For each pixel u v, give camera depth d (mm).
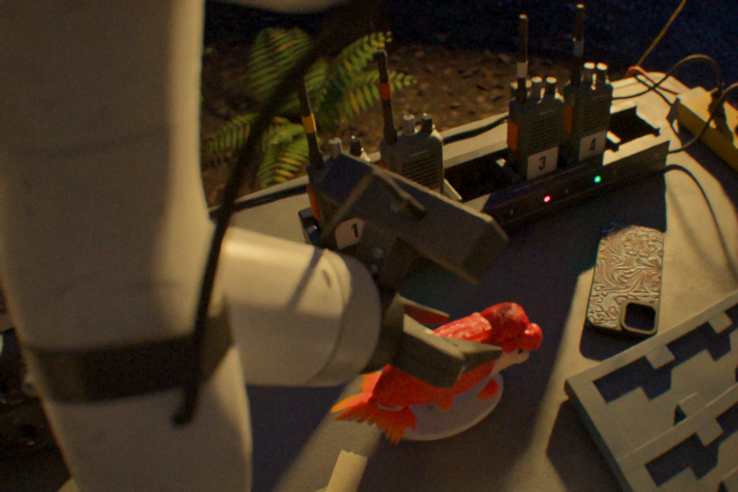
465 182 653
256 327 249
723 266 559
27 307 168
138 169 169
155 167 174
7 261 169
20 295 168
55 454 489
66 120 145
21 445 471
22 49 129
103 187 163
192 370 180
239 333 244
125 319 175
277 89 141
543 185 610
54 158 150
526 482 433
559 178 615
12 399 435
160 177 179
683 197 644
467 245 290
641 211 636
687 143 720
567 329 535
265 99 143
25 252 166
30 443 449
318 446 481
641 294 536
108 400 172
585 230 625
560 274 585
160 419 182
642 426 437
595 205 652
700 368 464
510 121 591
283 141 2066
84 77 141
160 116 167
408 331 334
